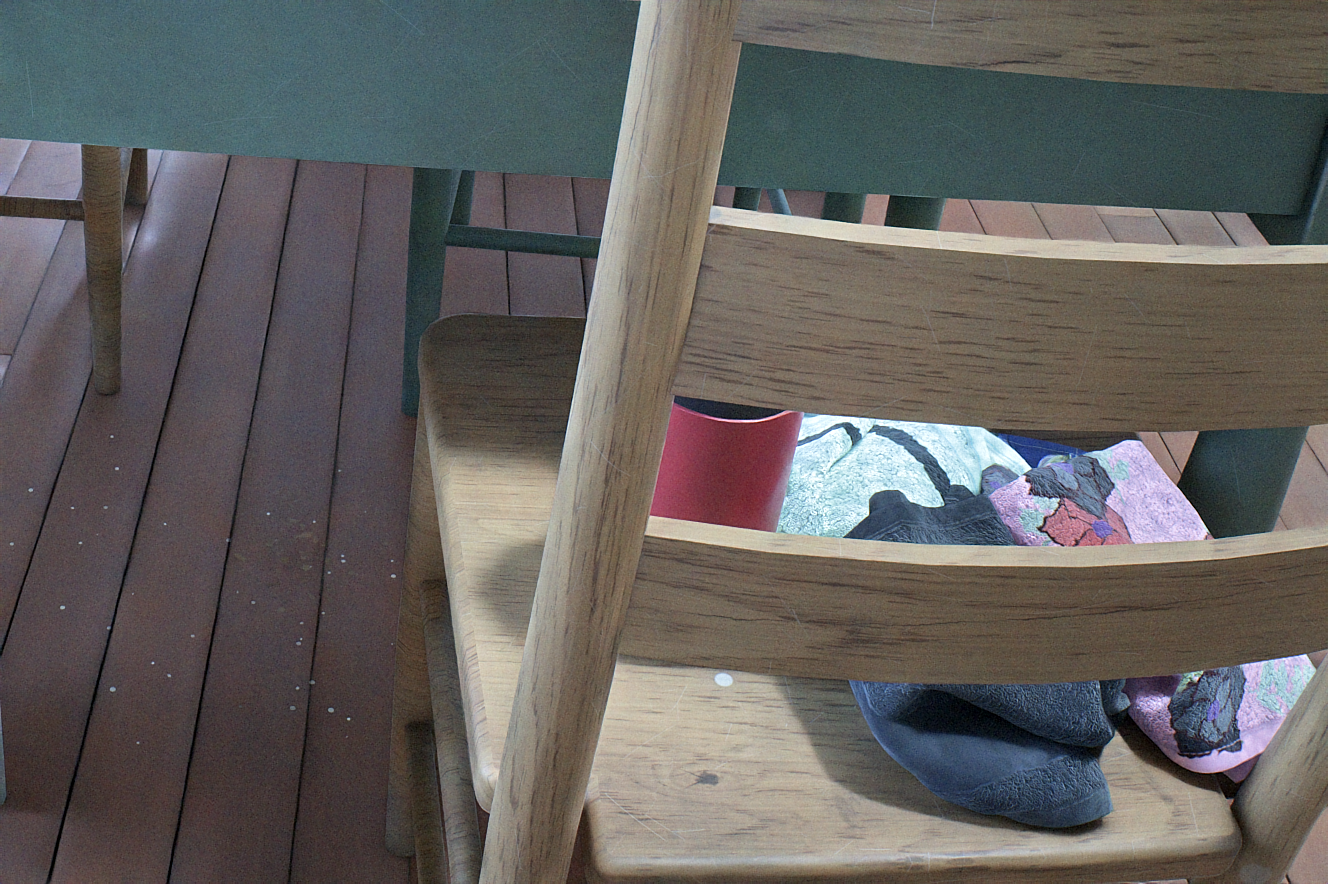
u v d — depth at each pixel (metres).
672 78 0.425
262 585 1.370
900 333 0.461
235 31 0.775
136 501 1.463
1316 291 0.444
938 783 0.615
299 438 1.552
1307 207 0.755
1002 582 0.512
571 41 0.761
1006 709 0.612
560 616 0.537
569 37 0.761
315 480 1.497
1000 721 0.629
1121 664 0.527
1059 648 0.523
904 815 0.622
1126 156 0.758
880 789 0.635
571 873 1.101
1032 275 0.447
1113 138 0.755
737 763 0.651
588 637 0.538
